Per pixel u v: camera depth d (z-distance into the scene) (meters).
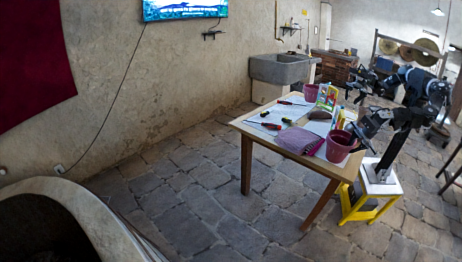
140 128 1.760
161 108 1.862
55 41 0.723
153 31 1.379
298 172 1.618
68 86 0.974
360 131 0.580
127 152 1.736
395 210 1.072
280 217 1.219
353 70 0.689
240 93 2.724
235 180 1.561
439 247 0.594
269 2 2.227
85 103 1.198
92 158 1.422
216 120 2.463
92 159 1.425
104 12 0.941
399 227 0.918
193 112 2.224
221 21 1.864
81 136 1.265
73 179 1.290
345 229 1.045
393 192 0.779
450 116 2.825
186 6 1.395
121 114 1.530
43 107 0.848
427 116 0.386
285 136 0.874
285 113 1.117
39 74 0.728
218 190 1.463
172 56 1.671
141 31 1.293
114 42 1.162
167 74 1.731
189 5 1.409
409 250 0.707
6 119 0.587
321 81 4.139
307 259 0.893
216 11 1.661
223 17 1.770
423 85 0.497
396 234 0.873
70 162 1.230
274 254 0.956
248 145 1.089
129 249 0.477
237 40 2.193
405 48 2.767
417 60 1.753
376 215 0.950
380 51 3.463
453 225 0.680
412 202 1.083
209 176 1.600
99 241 0.473
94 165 1.460
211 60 2.061
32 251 0.497
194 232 1.112
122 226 0.578
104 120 1.409
